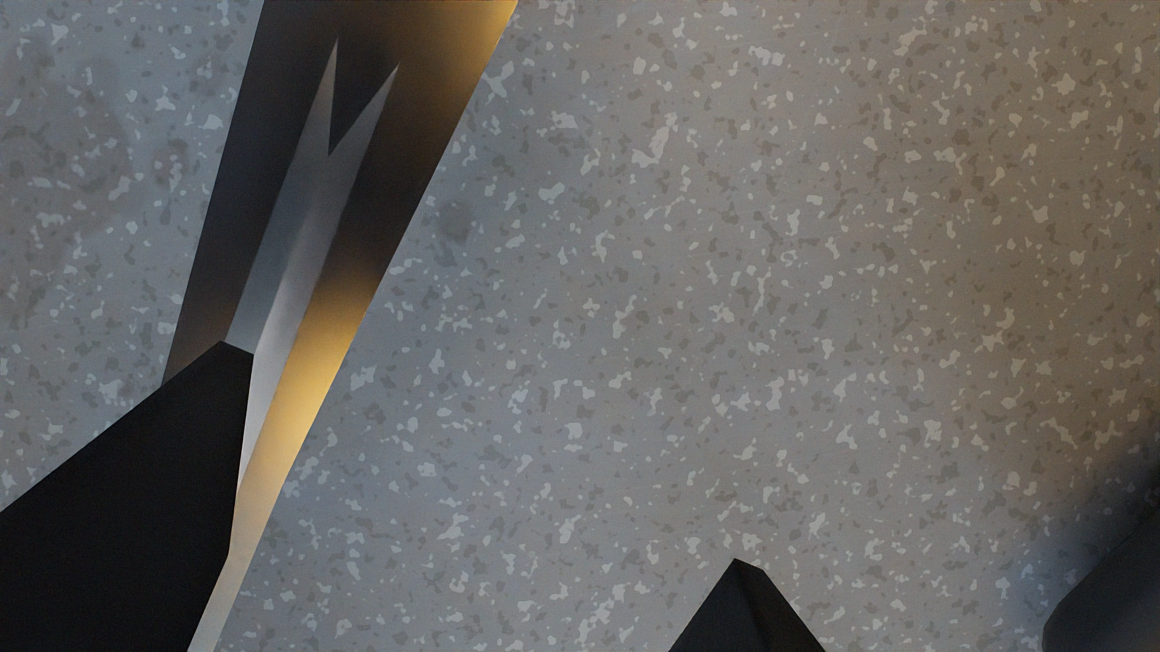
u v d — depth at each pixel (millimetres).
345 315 130
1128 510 182
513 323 169
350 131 127
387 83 126
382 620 175
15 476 167
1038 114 169
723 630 70
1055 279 174
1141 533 170
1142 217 173
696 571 178
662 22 162
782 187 168
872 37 165
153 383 166
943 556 181
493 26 126
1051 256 173
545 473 173
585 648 179
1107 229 173
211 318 129
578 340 170
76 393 166
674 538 177
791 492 177
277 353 131
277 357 131
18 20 156
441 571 175
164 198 162
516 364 170
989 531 181
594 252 168
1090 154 171
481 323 168
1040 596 183
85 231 162
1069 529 182
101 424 167
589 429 172
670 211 167
